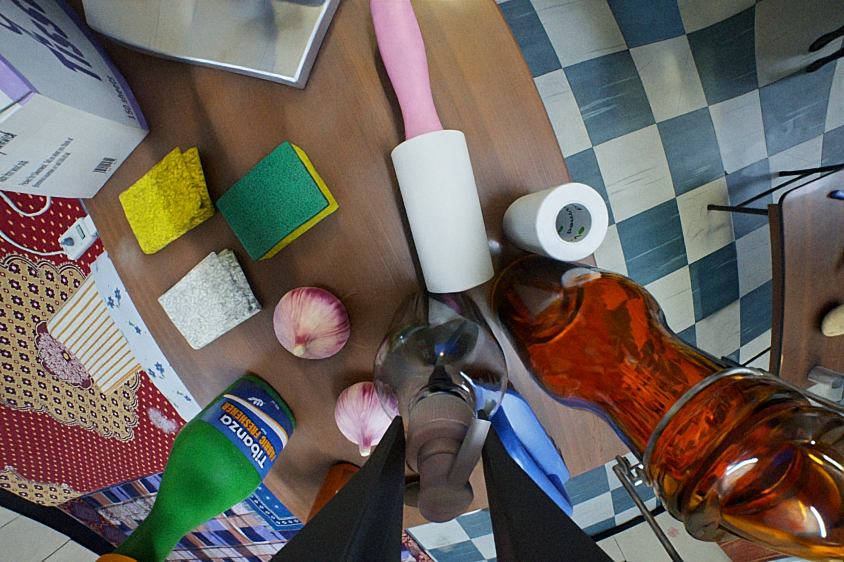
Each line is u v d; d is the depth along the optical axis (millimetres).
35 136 131
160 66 168
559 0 709
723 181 868
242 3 146
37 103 119
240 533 1463
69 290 567
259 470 194
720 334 1056
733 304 1015
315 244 215
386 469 83
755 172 849
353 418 214
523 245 180
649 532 1271
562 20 731
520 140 193
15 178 145
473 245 168
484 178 201
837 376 688
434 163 152
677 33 717
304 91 182
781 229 608
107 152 168
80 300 546
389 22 140
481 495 295
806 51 720
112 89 155
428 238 168
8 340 614
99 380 645
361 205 207
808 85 749
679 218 916
